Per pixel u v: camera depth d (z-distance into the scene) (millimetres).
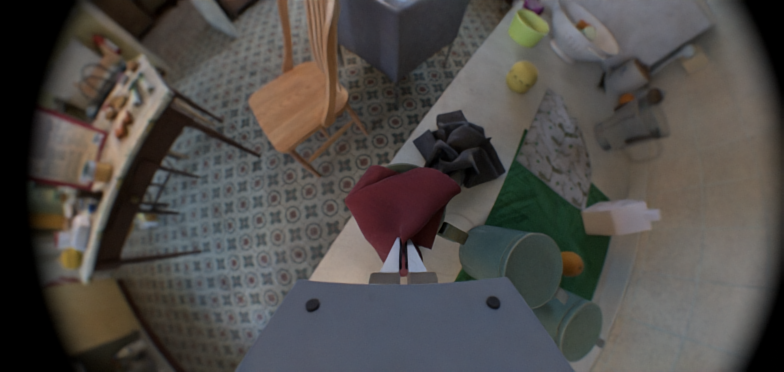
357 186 167
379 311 62
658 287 191
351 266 264
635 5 260
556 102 360
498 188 309
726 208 116
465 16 1604
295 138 722
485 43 381
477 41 1530
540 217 306
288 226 1070
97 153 305
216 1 1136
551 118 352
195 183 1039
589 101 388
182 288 874
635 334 184
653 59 328
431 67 1400
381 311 62
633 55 372
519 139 334
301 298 64
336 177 1159
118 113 365
